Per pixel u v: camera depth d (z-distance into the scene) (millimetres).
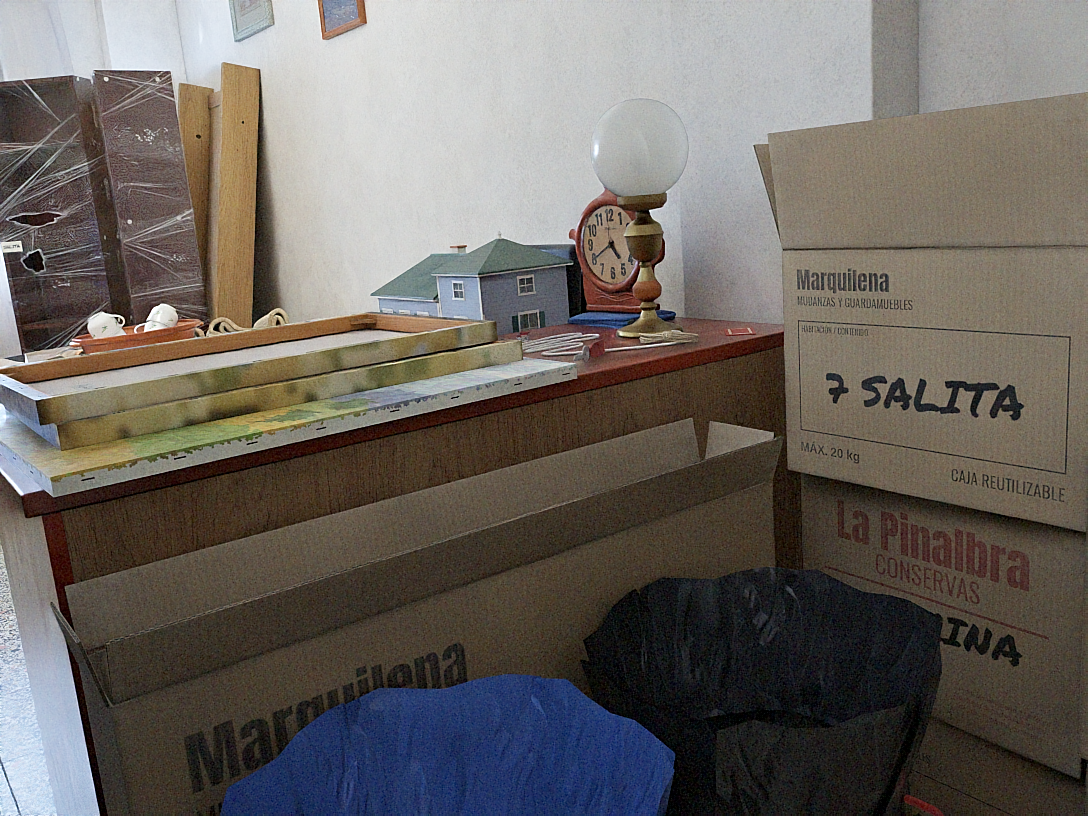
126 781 819
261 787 832
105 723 839
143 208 3460
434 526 1125
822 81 1518
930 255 1121
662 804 758
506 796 953
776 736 837
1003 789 1215
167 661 817
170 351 1436
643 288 1622
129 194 3427
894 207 1136
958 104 1474
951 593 1210
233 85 3506
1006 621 1154
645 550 1148
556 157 2273
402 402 1143
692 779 889
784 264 1287
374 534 1083
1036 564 1110
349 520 1068
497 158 2464
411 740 951
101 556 986
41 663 1193
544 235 2366
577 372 1347
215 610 826
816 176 1205
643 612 1144
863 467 1249
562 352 1532
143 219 3465
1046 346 1035
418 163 2779
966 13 1438
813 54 1522
